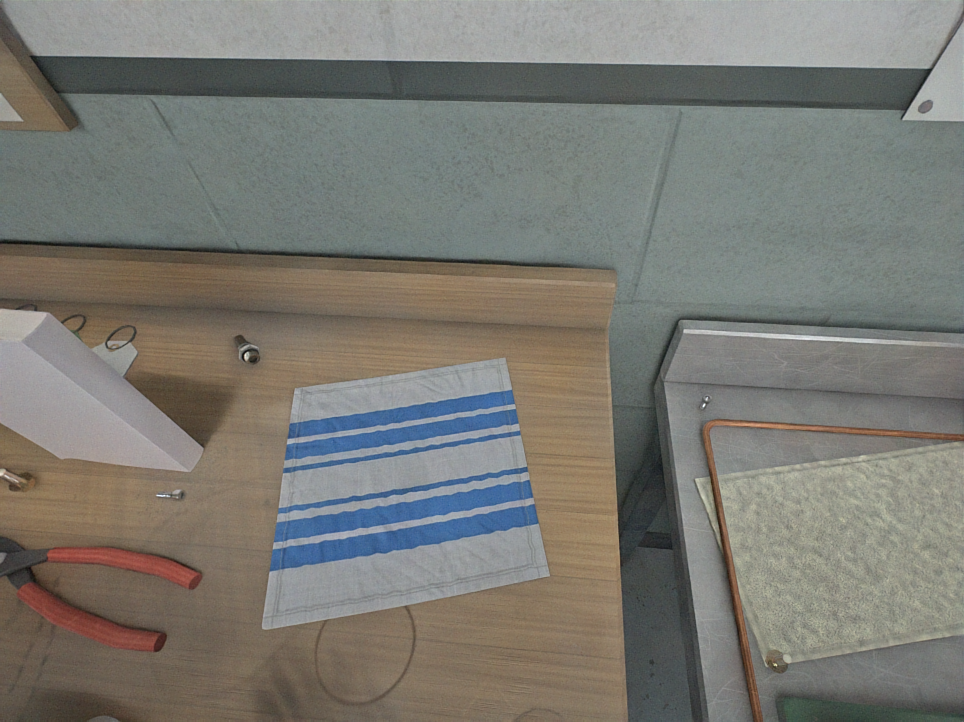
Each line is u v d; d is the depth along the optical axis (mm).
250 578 383
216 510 418
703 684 418
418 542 396
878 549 478
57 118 416
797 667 424
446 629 359
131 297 559
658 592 1044
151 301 562
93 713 332
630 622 1010
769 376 582
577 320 525
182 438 425
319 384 498
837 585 459
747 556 477
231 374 508
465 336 533
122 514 417
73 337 322
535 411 473
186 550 398
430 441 453
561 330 536
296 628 361
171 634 360
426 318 544
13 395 353
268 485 431
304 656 350
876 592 455
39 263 527
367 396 485
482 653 349
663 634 995
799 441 557
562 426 462
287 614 366
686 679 947
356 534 401
